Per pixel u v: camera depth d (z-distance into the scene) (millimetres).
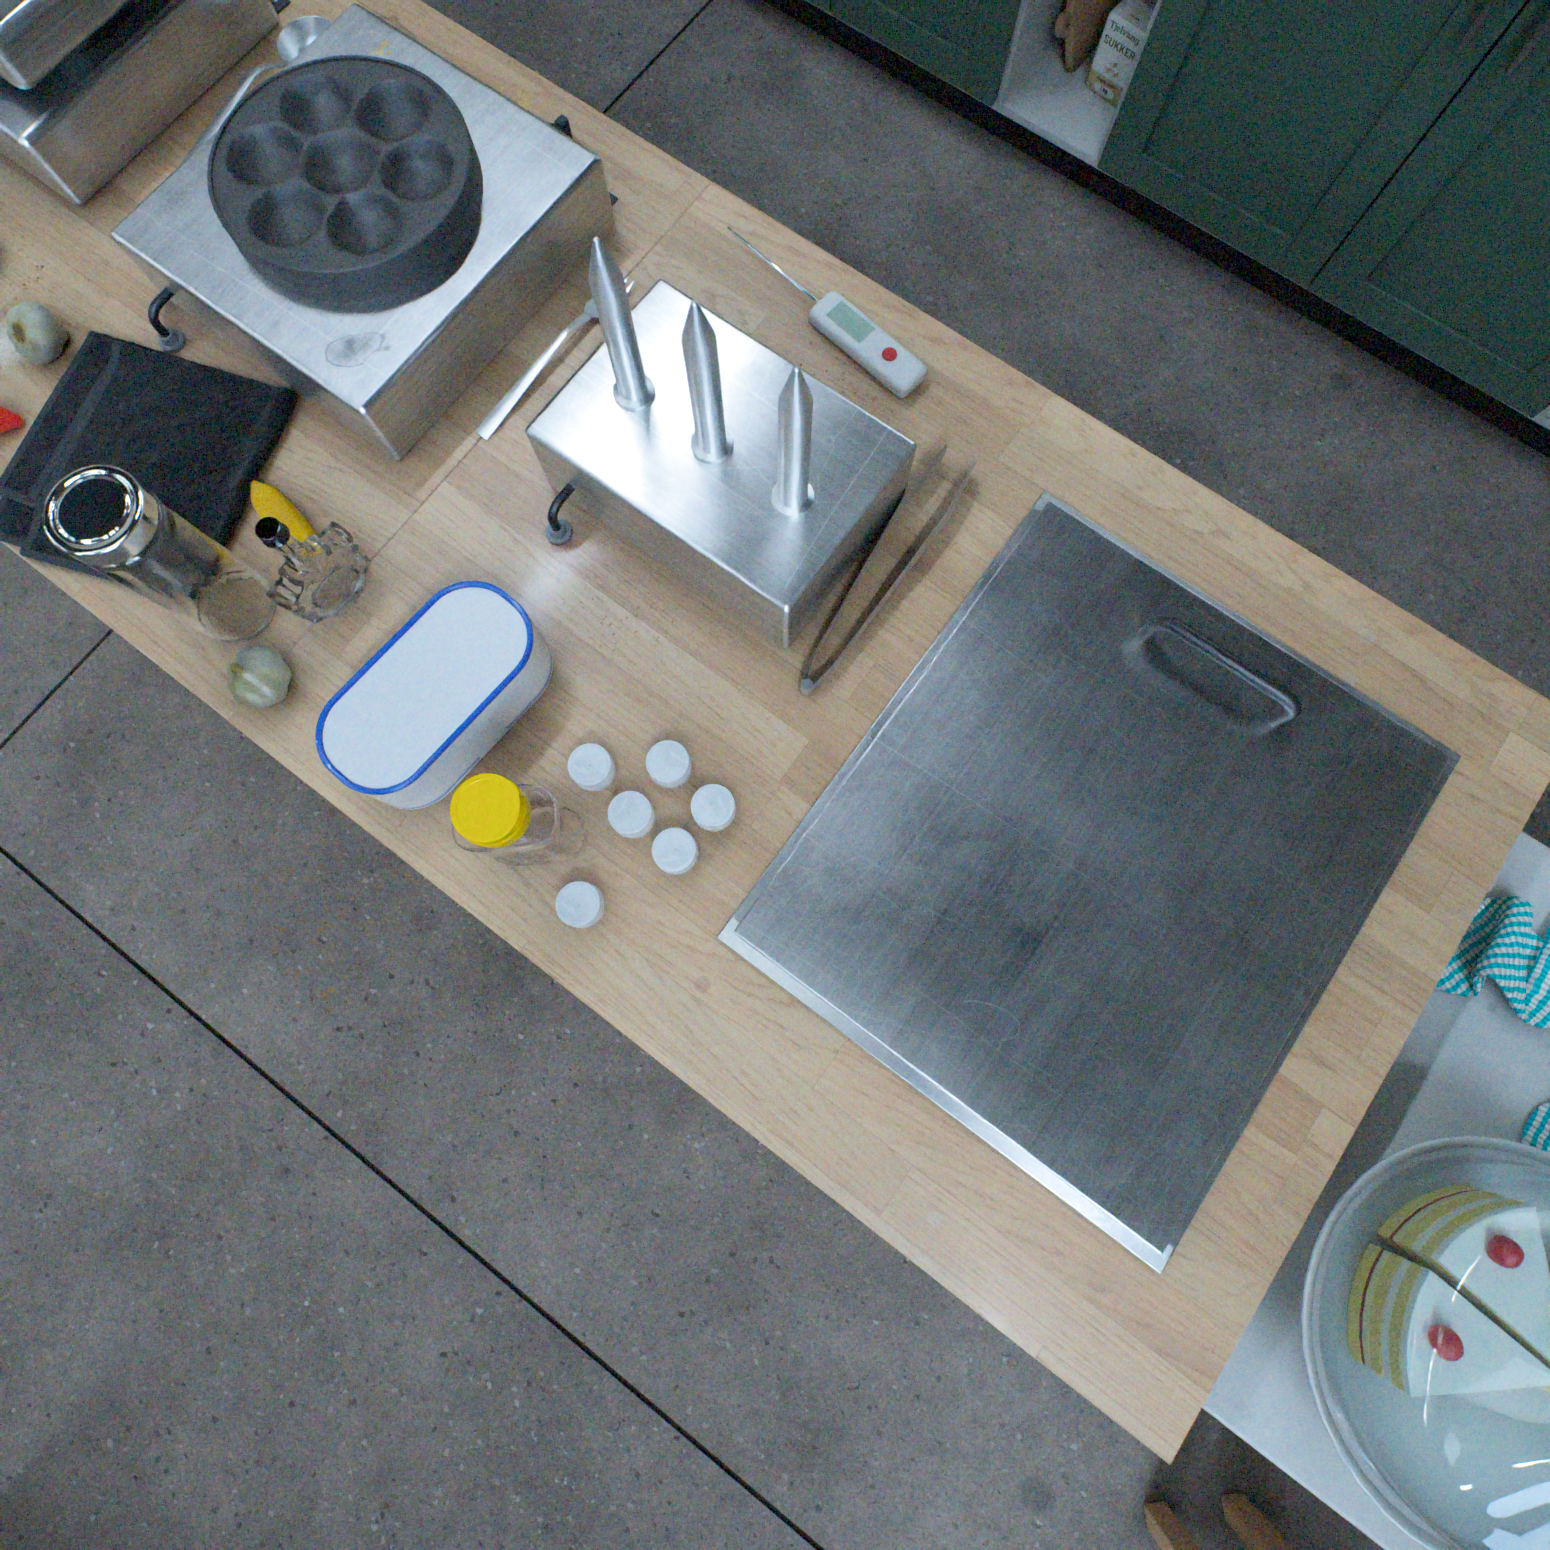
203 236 749
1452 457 1798
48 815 1637
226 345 812
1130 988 678
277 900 1603
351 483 781
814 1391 1430
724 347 714
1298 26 1419
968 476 760
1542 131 1339
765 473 689
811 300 822
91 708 1682
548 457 714
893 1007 675
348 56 750
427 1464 1408
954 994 677
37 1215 1488
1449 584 1737
